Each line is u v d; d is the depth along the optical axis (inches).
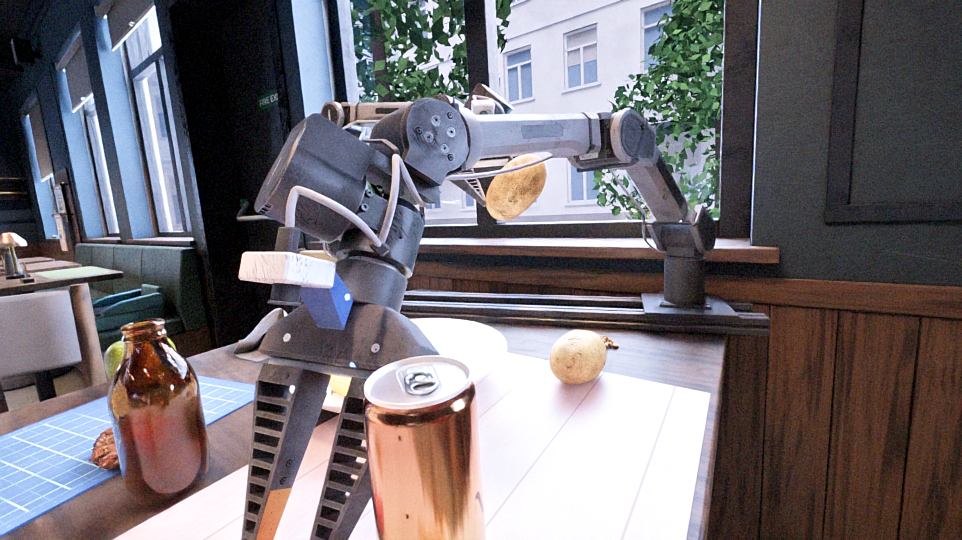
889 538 25.54
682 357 21.13
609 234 39.14
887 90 22.68
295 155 9.27
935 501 24.02
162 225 117.36
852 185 24.13
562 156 17.83
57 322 31.46
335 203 8.95
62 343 31.53
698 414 15.50
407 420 6.45
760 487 29.44
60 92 140.89
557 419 15.72
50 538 11.22
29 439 16.47
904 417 24.26
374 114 30.87
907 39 21.95
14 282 69.42
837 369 25.78
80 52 125.90
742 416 29.41
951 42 21.06
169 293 85.40
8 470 14.41
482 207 47.59
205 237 82.45
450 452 6.71
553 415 16.04
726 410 29.98
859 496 26.11
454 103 12.13
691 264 25.06
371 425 6.71
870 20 22.66
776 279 26.83
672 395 17.08
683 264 25.22
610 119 17.80
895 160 22.92
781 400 27.83
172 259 84.88
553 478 12.39
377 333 9.49
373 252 10.49
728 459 30.42
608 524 10.52
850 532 26.68
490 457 13.60
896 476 24.89
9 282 69.83
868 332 24.63
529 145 14.68
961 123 21.28
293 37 54.74
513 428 15.27
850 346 25.23
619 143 17.37
